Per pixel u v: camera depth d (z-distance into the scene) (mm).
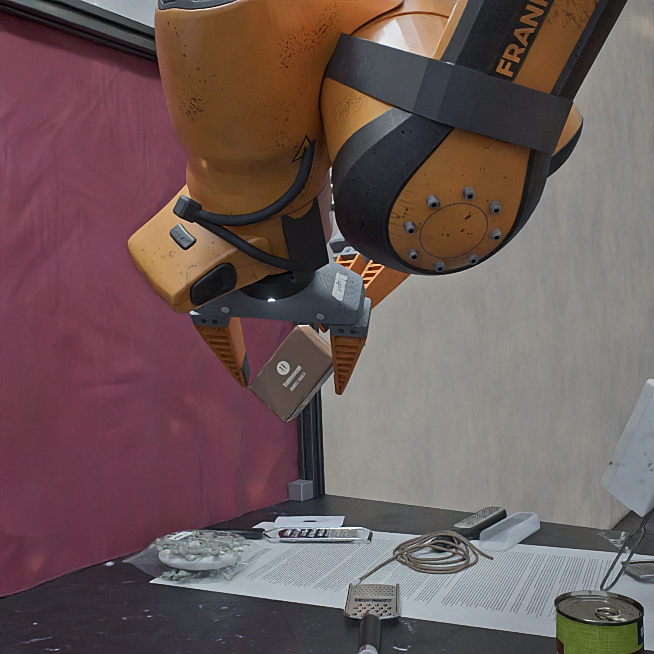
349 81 374
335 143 374
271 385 627
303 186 422
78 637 920
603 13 300
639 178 4577
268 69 373
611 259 4001
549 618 923
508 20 295
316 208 453
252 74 372
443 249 354
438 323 2326
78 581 1123
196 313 562
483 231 350
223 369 1443
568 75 314
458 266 369
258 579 1102
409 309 2178
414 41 369
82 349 1191
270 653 855
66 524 1163
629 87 4431
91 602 1035
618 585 1024
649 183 4799
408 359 2165
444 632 894
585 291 3600
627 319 4245
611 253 4004
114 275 1241
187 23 360
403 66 331
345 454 1887
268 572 1131
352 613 935
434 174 330
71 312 1178
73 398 1178
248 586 1074
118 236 1250
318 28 382
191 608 1000
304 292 518
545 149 329
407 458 2145
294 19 369
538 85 315
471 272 2537
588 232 3667
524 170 340
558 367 3246
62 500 1157
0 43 1086
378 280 668
